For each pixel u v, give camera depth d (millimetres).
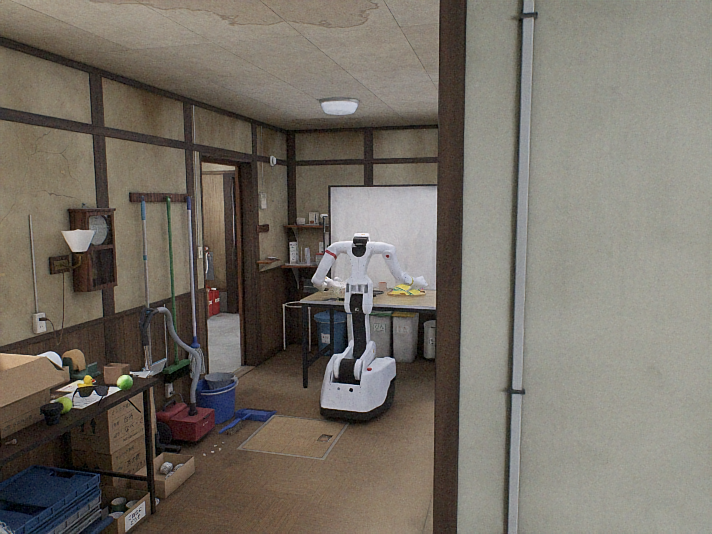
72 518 2421
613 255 525
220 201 8115
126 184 3581
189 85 3765
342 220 5516
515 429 562
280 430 4004
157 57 3035
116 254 3505
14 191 2763
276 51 2924
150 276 3851
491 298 559
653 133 504
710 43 485
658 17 493
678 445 529
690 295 511
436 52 2955
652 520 543
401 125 5784
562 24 513
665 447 532
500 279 555
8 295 2745
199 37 2670
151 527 2814
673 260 512
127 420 3169
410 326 5613
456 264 560
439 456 588
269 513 2937
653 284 519
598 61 509
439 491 593
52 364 2370
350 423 4125
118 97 3485
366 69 3329
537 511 572
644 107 504
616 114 510
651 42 496
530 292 548
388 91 3997
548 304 545
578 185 526
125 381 2692
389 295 5014
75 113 3141
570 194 528
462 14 531
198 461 3529
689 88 493
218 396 4087
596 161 519
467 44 537
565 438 556
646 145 507
